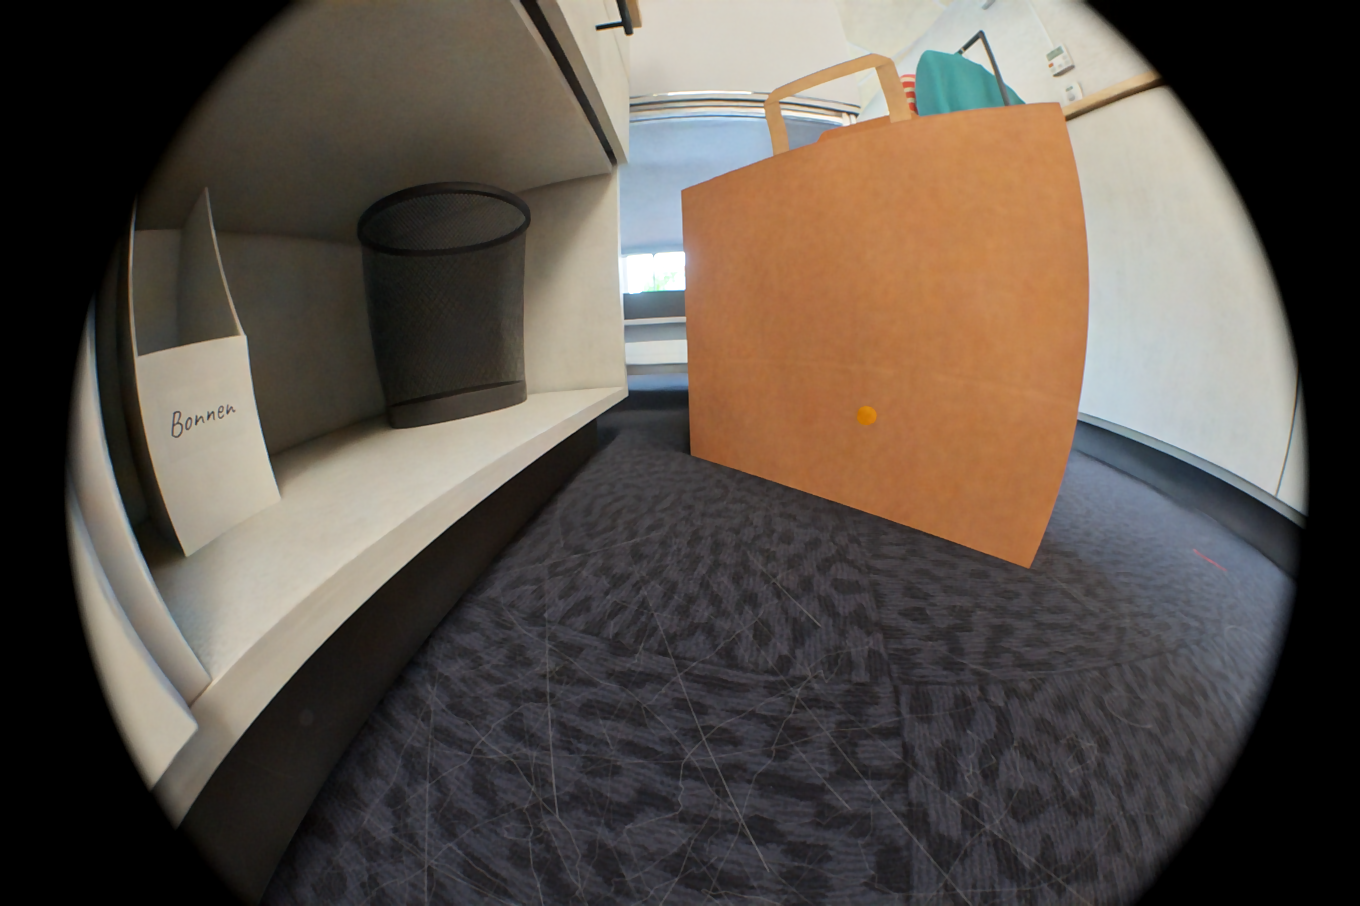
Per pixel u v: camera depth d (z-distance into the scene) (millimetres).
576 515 333
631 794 99
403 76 109
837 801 89
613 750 118
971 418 219
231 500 94
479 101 191
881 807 82
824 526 296
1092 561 180
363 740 93
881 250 237
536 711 134
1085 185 257
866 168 213
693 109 469
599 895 59
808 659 162
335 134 128
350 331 450
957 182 161
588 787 101
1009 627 150
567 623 194
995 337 186
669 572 244
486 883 54
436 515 137
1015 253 151
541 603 210
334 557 85
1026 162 108
